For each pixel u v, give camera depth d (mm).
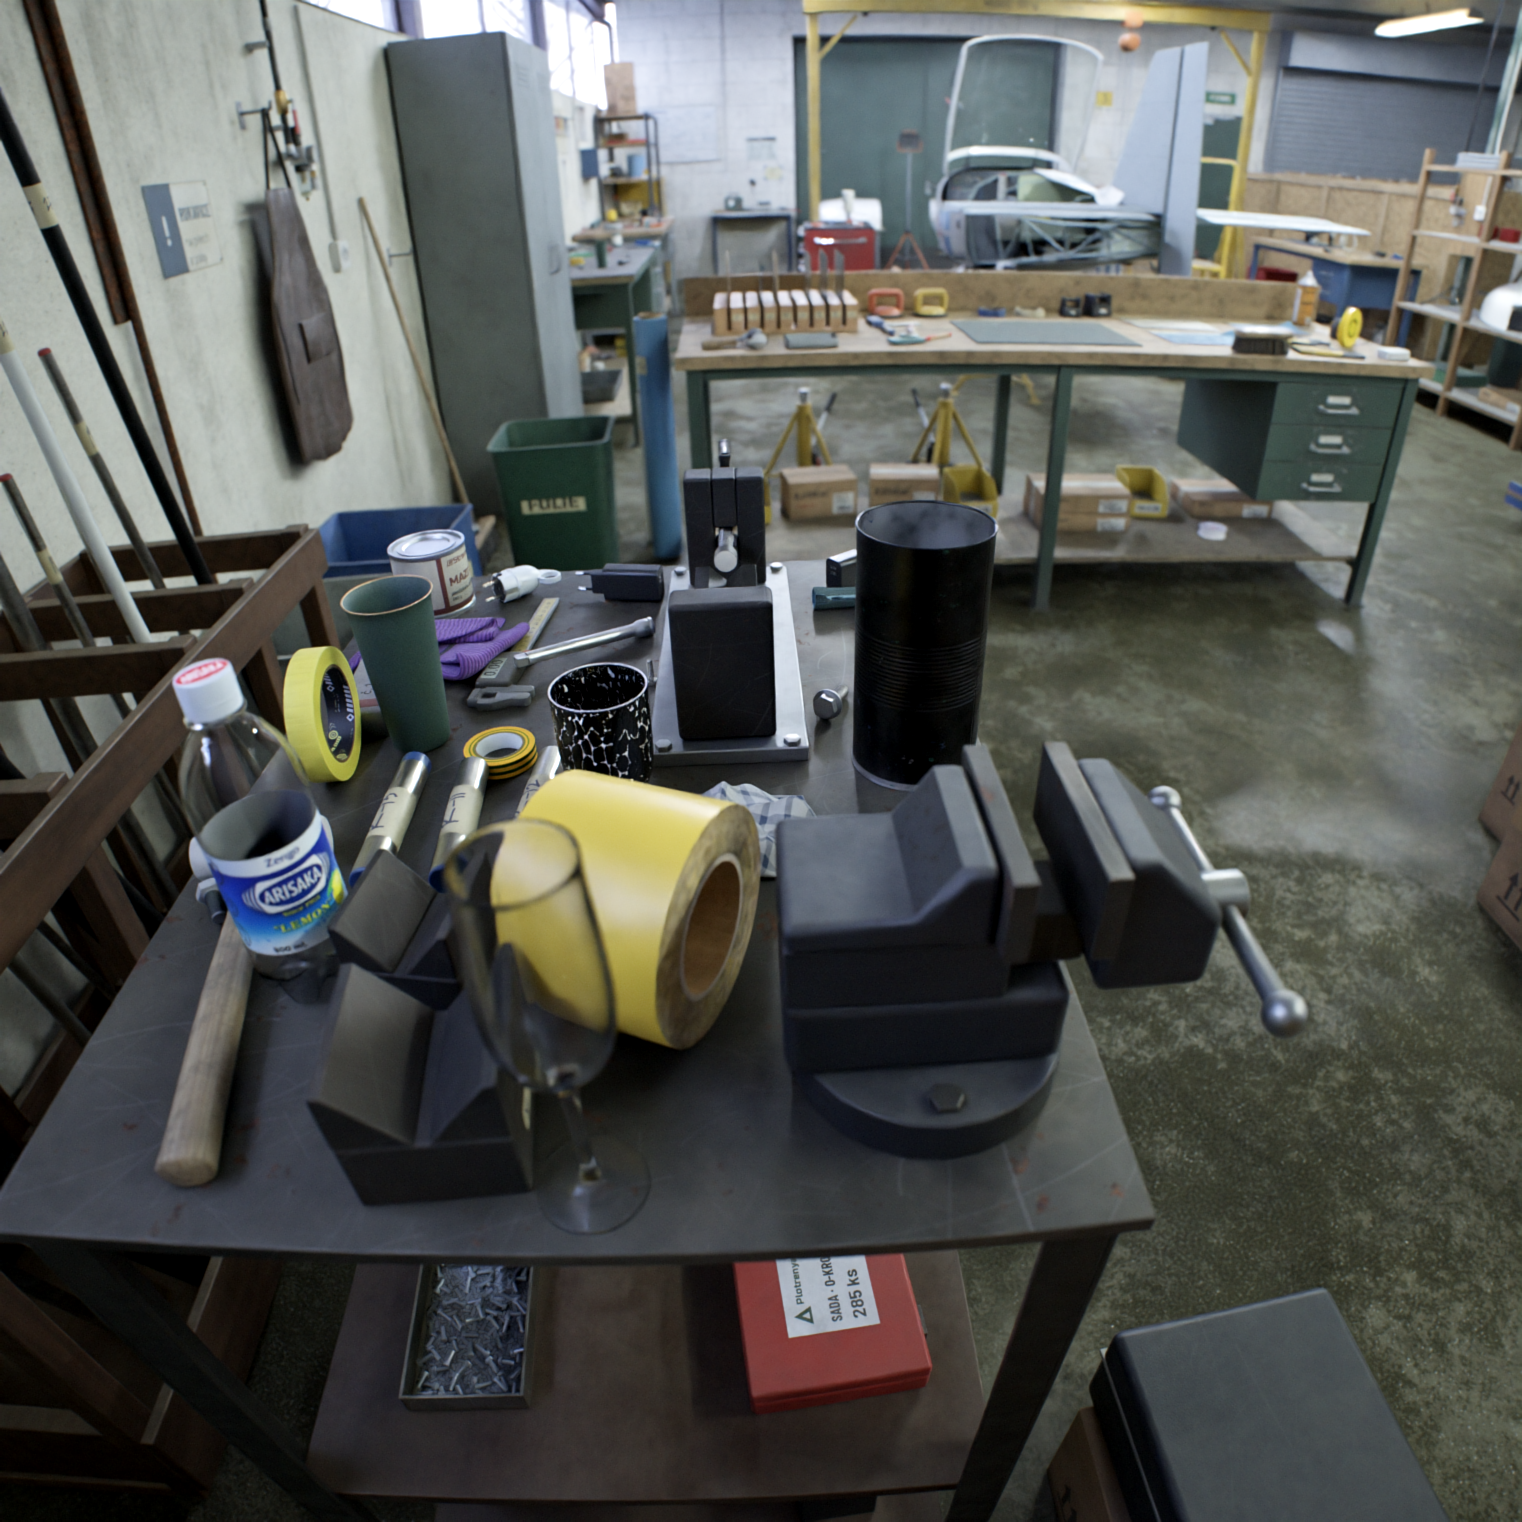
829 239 6067
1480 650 2959
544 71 3782
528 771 792
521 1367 791
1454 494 4345
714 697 774
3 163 1398
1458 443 5162
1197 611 3208
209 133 2039
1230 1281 1315
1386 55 9704
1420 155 10536
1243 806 2289
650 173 8375
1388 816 2233
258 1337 1234
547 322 3896
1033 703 2717
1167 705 2693
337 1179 476
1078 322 3150
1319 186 7949
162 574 1625
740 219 10999
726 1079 532
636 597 1057
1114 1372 925
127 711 1342
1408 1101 1552
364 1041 458
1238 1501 780
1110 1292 1318
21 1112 1323
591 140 8109
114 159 1694
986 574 673
